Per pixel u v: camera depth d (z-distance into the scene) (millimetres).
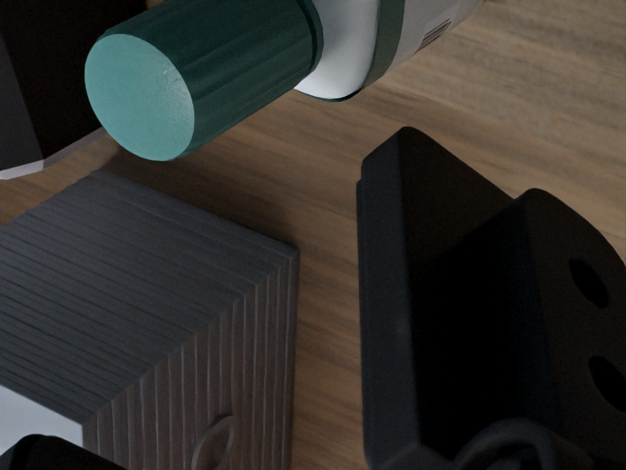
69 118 268
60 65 266
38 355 258
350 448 317
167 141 176
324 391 313
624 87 242
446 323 112
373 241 119
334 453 321
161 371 261
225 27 179
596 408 107
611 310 121
